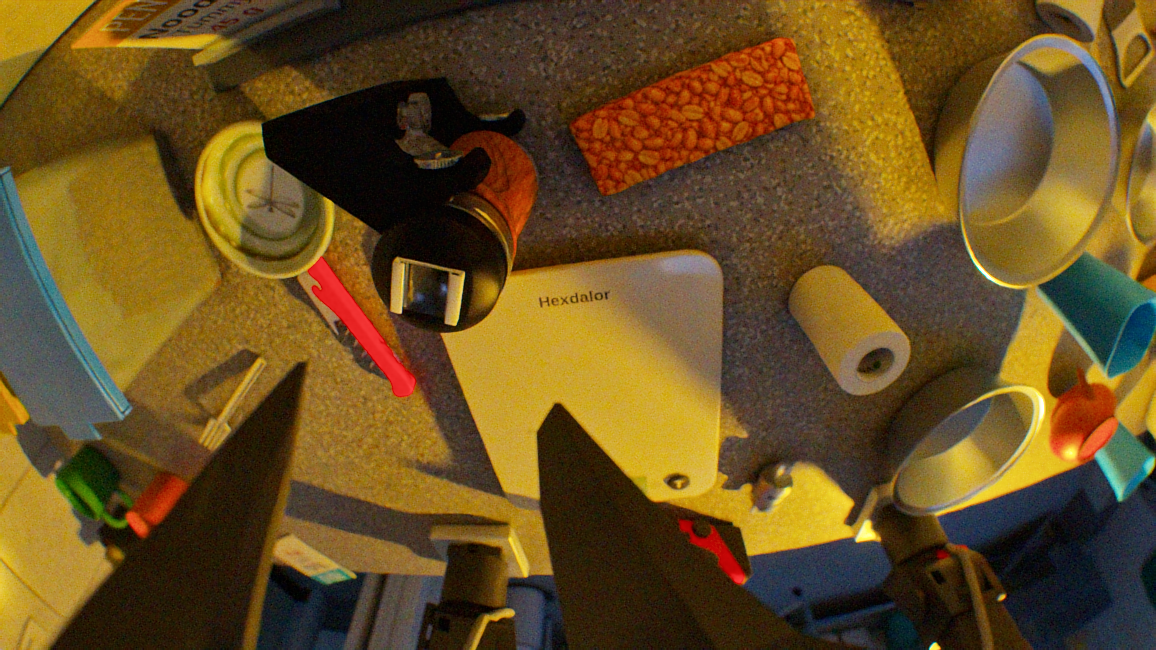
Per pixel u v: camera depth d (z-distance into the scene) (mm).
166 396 347
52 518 392
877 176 239
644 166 228
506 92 221
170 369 328
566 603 80
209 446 360
